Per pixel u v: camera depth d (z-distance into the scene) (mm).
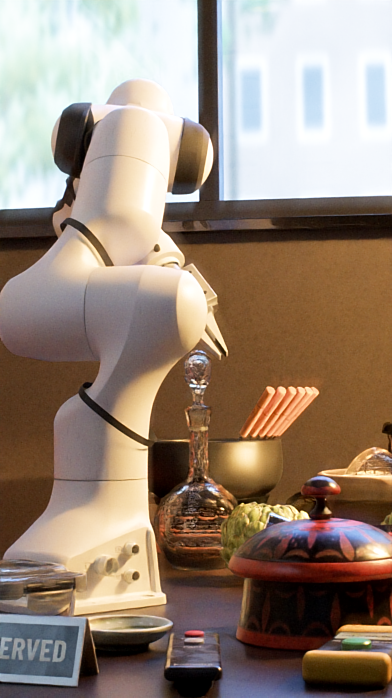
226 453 2047
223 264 2469
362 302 2419
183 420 2467
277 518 1541
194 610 1485
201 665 1047
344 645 1099
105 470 1541
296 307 2440
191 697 1030
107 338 1548
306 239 2443
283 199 2500
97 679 1101
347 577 1217
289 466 2428
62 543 1491
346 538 1247
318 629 1223
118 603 1488
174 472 2057
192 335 1554
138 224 1630
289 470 2428
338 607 1227
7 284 1605
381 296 2413
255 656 1201
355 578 1219
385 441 2399
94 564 1495
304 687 1061
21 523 2513
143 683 1085
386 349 2407
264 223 2436
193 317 1547
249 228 2441
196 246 2479
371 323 2414
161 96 1888
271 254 2453
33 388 2522
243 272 2461
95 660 1116
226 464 2044
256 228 2439
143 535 1547
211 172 2529
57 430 1572
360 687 1056
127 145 1668
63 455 1559
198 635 1180
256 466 2064
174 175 1802
